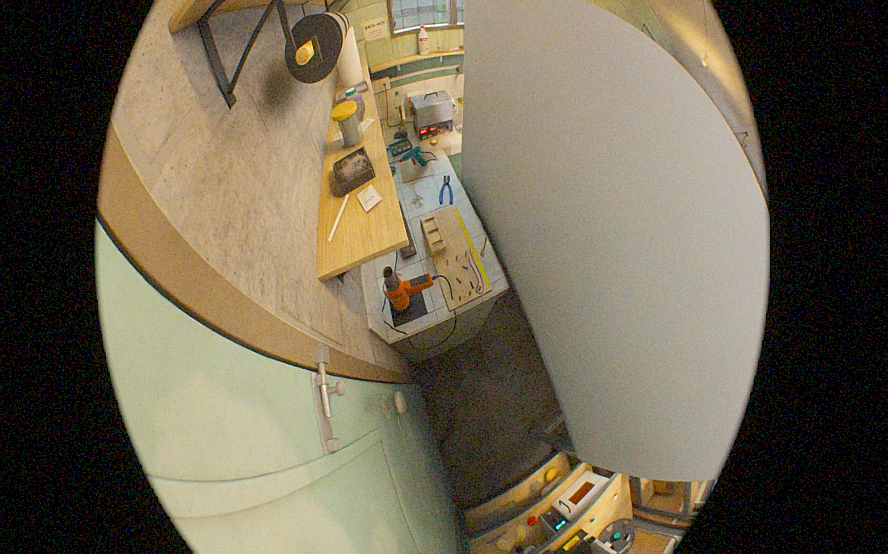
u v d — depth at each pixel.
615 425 0.320
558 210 0.516
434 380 1.355
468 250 0.861
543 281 0.676
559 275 0.575
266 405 0.117
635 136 0.210
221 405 0.064
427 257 0.882
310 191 0.371
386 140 1.319
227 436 0.057
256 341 0.132
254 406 0.101
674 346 0.156
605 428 0.364
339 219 0.379
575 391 0.543
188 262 0.064
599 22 0.174
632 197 0.257
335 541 0.090
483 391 1.289
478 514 0.766
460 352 1.438
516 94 0.530
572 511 0.383
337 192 0.416
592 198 0.376
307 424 0.165
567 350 0.582
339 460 0.183
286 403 0.147
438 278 0.815
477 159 0.960
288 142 0.288
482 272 0.809
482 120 0.792
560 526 0.354
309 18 0.153
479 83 0.706
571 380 0.567
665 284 0.192
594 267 0.413
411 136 1.315
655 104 0.140
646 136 0.184
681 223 0.142
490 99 0.678
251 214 0.167
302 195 0.328
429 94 1.114
